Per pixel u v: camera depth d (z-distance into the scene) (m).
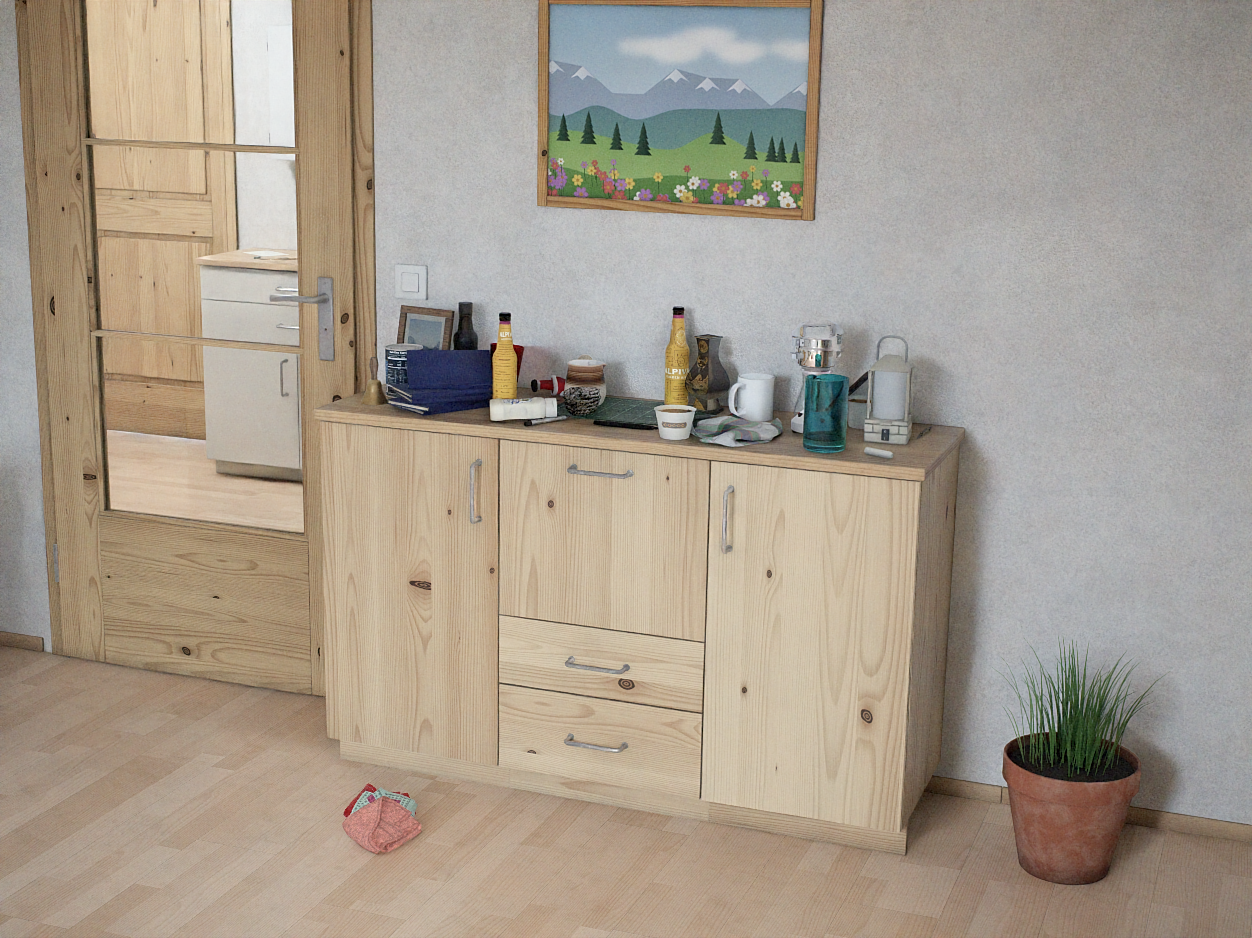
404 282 4.424
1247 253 3.750
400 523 4.085
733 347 4.180
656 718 3.965
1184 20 3.698
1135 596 3.979
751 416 4.035
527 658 4.045
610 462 3.874
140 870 3.769
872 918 3.625
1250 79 3.678
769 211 4.058
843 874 3.813
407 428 4.017
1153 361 3.861
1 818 4.002
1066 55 3.792
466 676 4.109
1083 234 3.856
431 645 4.124
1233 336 3.794
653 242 4.194
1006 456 4.013
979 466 4.039
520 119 4.244
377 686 4.198
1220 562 3.901
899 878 3.800
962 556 4.096
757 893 3.721
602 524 3.911
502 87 4.243
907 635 3.724
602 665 3.983
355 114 4.374
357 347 4.506
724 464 3.785
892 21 3.901
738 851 3.911
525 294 4.333
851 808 3.849
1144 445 3.904
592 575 3.945
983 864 3.872
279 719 4.606
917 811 4.131
